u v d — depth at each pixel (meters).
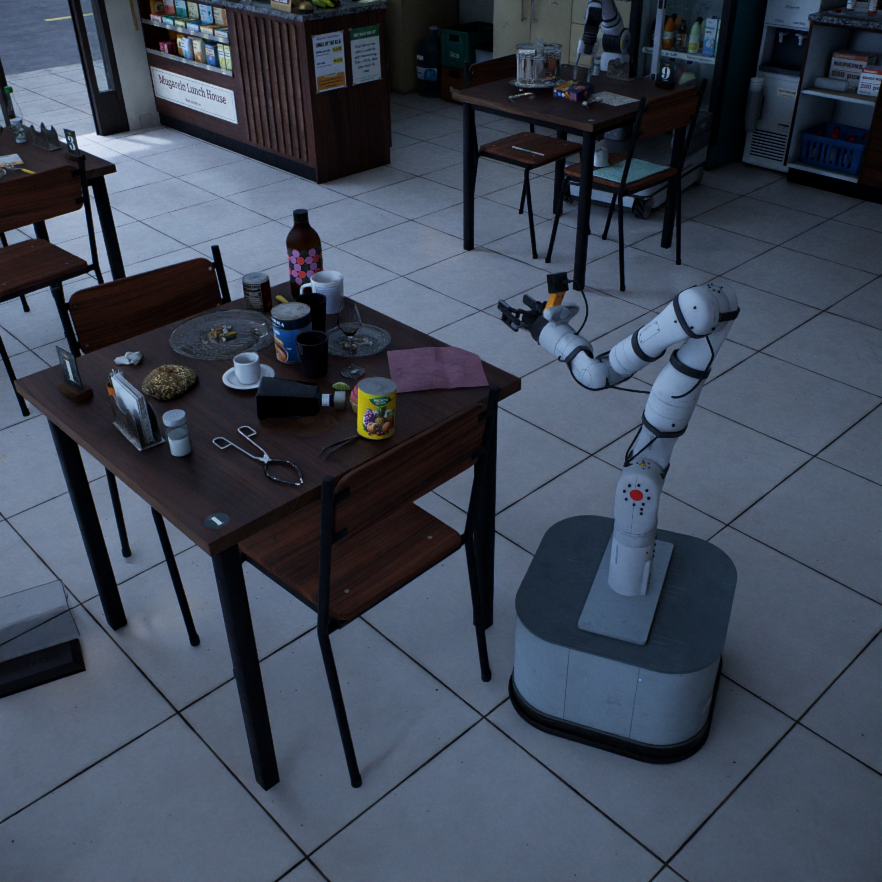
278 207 5.173
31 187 3.093
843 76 5.151
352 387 2.032
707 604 2.099
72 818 2.007
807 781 2.058
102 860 1.924
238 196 5.335
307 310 2.102
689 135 4.116
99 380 2.073
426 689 2.291
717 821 1.979
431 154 5.952
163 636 2.453
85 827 1.988
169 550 2.301
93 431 1.899
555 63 4.128
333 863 1.912
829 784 2.050
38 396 2.019
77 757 2.138
